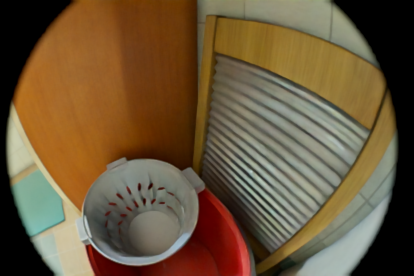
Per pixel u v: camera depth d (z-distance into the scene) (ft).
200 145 1.390
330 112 0.545
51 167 0.978
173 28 1.002
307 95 0.615
